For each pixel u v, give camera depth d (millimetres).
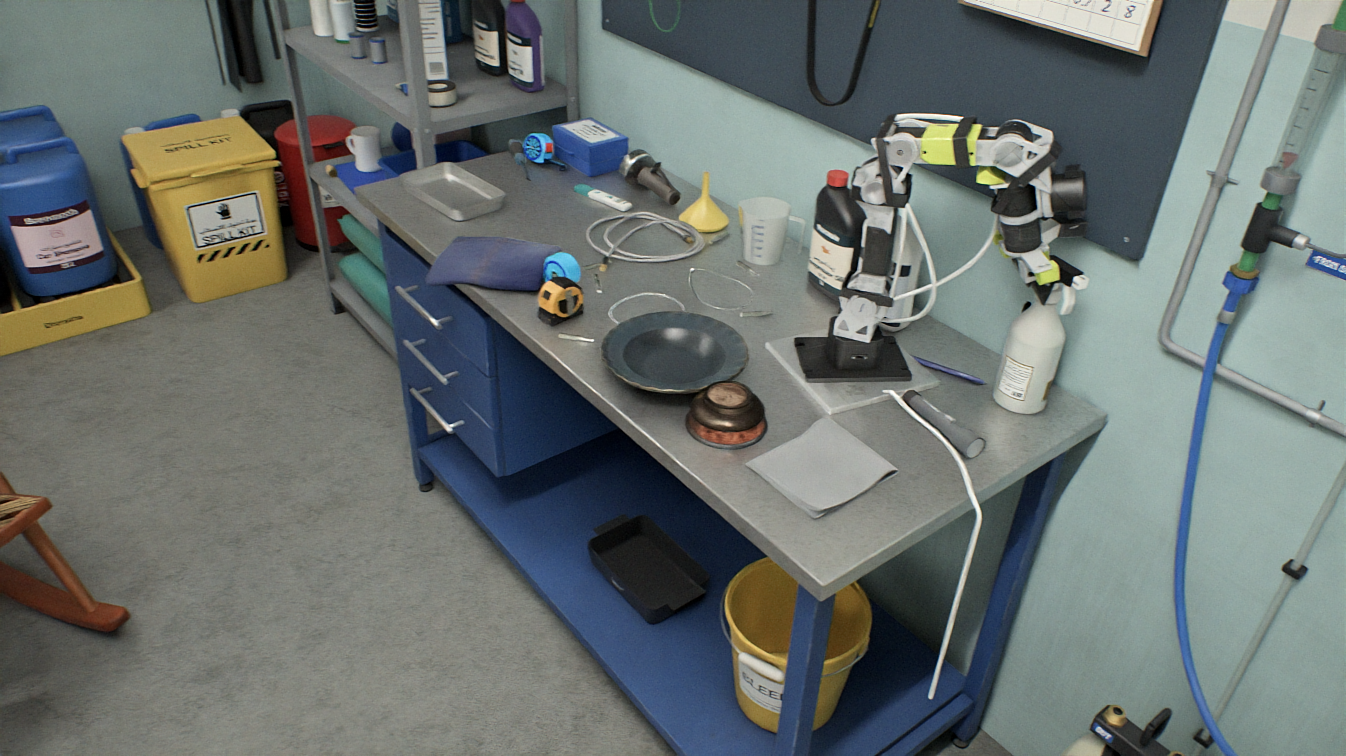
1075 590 1840
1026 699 2036
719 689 2044
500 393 2116
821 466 1501
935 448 1554
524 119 2910
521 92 2587
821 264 1910
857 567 1345
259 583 2452
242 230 3461
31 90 3545
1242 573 1561
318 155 3631
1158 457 1612
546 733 2130
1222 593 1600
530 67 2542
